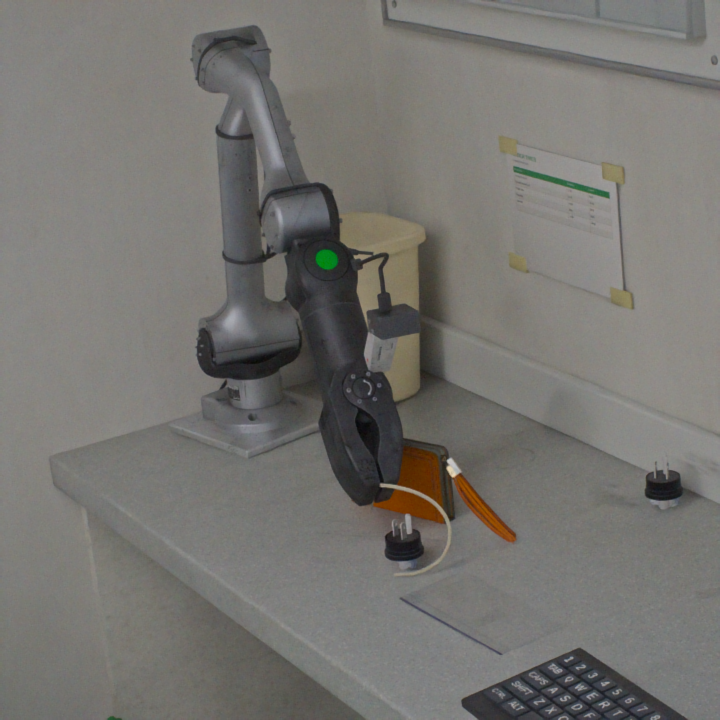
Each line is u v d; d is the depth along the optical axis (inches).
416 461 87.33
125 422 101.88
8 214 96.42
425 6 96.53
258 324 98.25
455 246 101.37
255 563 85.74
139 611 103.79
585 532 85.20
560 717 69.80
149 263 100.54
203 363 98.64
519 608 79.26
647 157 85.93
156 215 100.14
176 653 105.42
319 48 102.41
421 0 96.71
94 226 98.68
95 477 96.74
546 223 93.50
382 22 102.12
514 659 75.42
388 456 83.55
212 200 101.43
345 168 104.69
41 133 96.30
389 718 73.71
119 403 101.48
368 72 104.07
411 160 103.02
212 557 86.77
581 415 93.92
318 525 88.73
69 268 98.54
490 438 96.15
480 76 95.56
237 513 90.92
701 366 86.29
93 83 97.00
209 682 106.79
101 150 97.96
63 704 103.79
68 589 102.44
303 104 102.68
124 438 101.22
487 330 100.71
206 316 102.73
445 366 103.74
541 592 80.38
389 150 104.71
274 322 98.69
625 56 84.04
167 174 99.93
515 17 90.25
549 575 81.73
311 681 109.91
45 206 97.23
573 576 81.42
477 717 71.57
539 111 92.05
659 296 87.64
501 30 91.47
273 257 103.83
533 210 94.17
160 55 98.33
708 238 83.72
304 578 83.86
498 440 95.81
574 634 76.78
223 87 90.85
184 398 103.18
